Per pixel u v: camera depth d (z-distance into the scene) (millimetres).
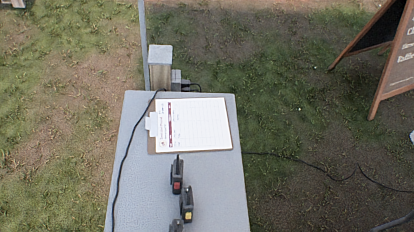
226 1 2952
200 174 1052
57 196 1732
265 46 2628
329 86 2396
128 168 1040
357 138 2156
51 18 2584
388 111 2328
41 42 2413
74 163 1855
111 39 2504
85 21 2602
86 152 1904
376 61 2648
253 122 2154
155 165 1056
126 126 1136
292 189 1888
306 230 1750
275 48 2625
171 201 988
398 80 2153
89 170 1838
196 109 1203
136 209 963
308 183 1921
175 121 1162
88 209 1706
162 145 1097
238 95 2284
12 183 1751
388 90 2165
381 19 2083
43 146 1901
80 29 2539
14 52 2326
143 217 951
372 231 1610
